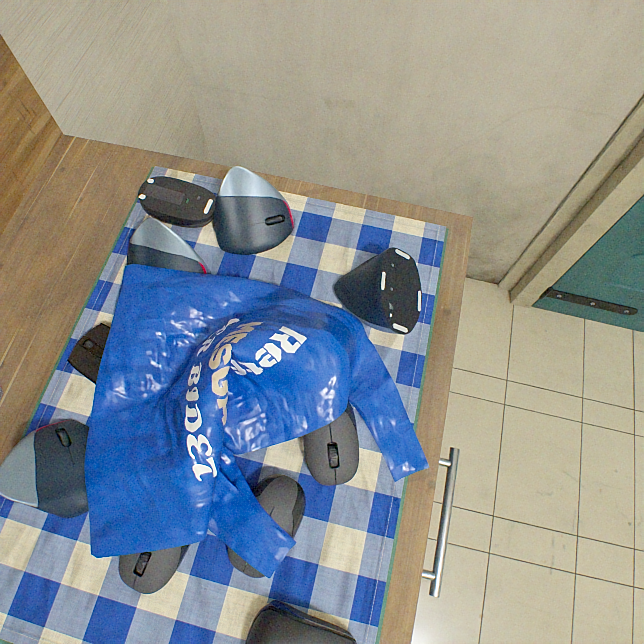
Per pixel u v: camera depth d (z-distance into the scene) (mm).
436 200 1239
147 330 504
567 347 1454
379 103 999
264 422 480
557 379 1412
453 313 572
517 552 1221
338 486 486
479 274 1511
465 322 1482
